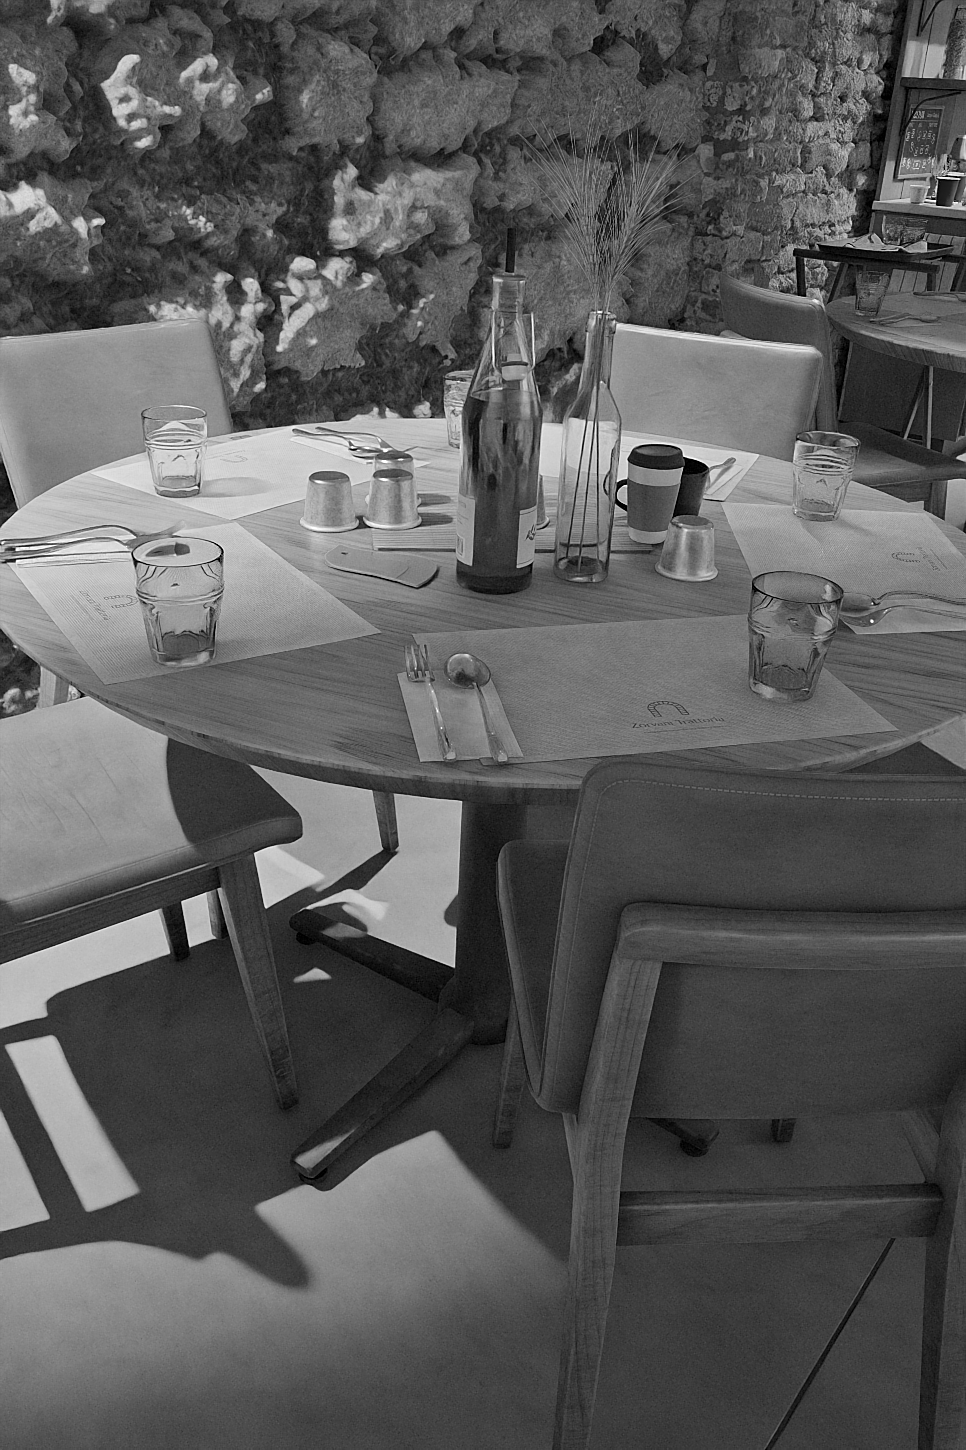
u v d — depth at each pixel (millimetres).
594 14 3117
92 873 1367
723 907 907
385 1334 1402
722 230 3789
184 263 2469
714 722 1096
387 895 2152
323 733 1044
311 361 2749
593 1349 1111
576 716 1093
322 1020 1861
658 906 900
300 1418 1310
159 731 1110
